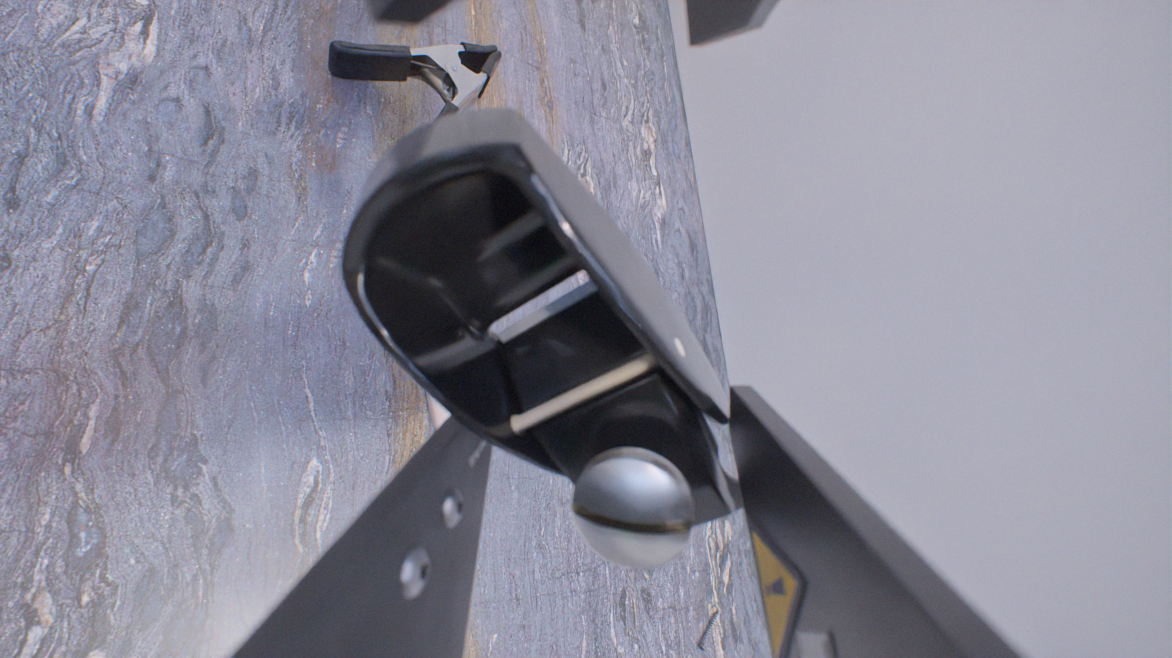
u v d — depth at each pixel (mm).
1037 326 318
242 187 328
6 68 278
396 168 61
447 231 75
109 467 256
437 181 61
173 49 328
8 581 228
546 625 360
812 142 474
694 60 638
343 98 386
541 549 373
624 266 72
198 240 306
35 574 233
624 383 85
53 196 274
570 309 94
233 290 309
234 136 334
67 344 260
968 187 357
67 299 265
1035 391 316
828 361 443
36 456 243
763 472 78
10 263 257
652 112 607
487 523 356
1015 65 338
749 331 525
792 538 66
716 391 101
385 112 403
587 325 91
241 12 360
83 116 291
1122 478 280
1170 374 267
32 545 235
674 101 640
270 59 362
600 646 378
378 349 348
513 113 65
